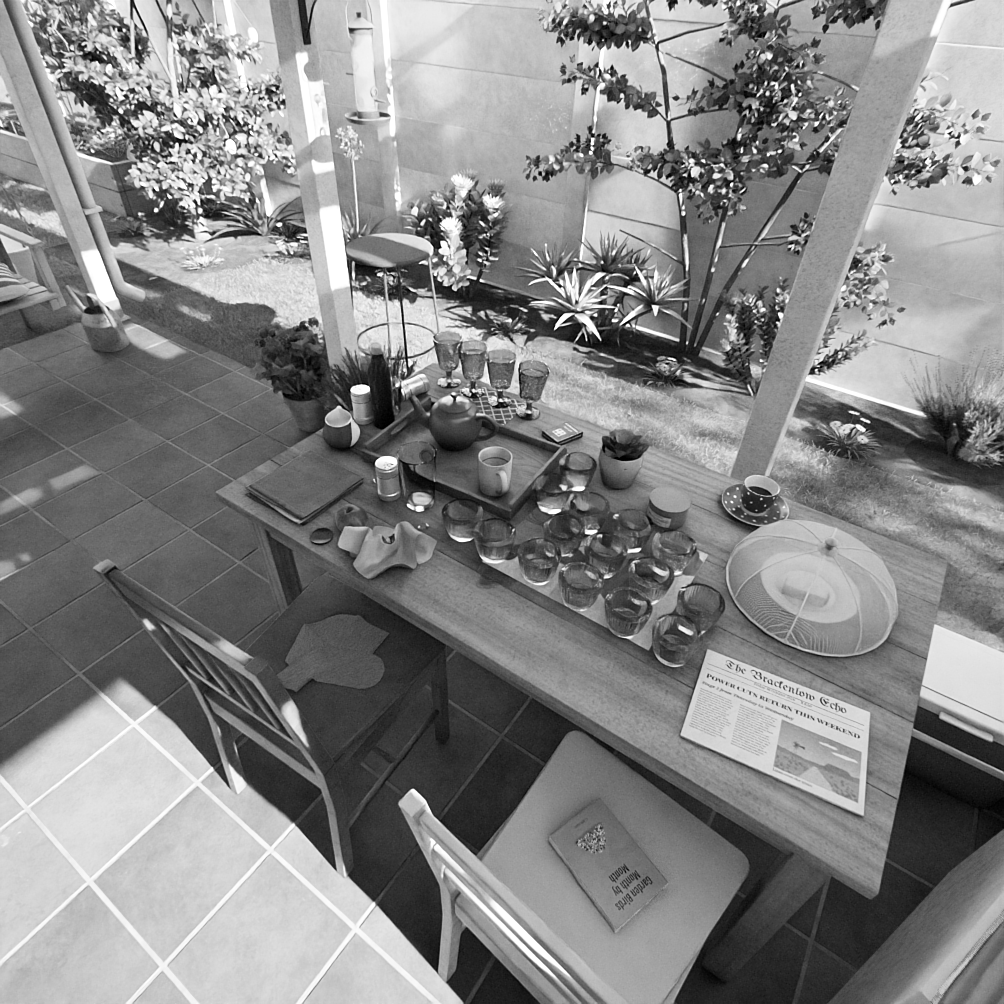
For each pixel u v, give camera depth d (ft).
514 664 3.858
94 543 7.918
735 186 9.517
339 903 5.011
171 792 5.623
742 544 4.677
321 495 4.924
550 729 6.212
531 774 5.861
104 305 11.180
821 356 11.446
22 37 9.831
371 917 4.946
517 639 4.001
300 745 3.854
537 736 6.151
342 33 13.564
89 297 11.345
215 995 4.545
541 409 6.069
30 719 6.104
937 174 8.028
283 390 9.364
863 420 10.741
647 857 3.901
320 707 4.678
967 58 8.400
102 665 6.586
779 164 9.500
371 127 14.413
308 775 4.475
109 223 16.936
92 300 11.449
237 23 15.034
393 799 5.643
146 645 6.792
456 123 13.152
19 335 12.005
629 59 10.698
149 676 6.506
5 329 12.170
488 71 12.185
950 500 9.102
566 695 3.707
